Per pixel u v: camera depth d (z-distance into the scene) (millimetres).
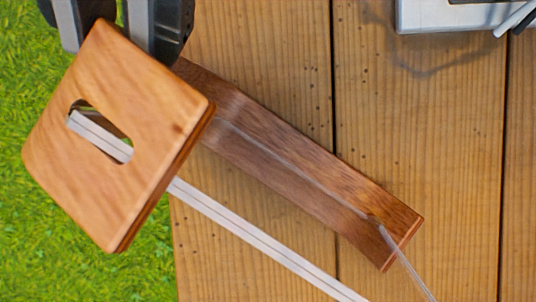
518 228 336
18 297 1161
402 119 319
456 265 340
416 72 314
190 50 307
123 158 112
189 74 232
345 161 323
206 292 337
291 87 313
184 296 337
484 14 295
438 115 320
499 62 315
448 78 316
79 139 115
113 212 109
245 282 336
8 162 1102
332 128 321
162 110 107
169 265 1160
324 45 309
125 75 112
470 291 343
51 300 1165
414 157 324
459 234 335
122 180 109
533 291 345
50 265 1150
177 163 108
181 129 104
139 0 112
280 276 337
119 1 1044
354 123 319
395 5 303
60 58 1065
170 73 108
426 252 337
